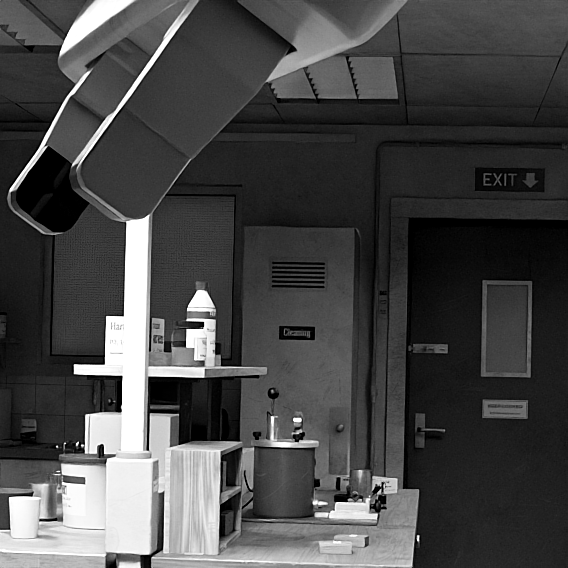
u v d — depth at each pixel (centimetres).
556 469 789.8
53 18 554.8
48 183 41.8
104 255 807.3
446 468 794.5
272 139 789.4
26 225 800.5
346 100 727.8
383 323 782.9
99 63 43.3
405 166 785.6
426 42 583.9
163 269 804.3
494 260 797.3
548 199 778.9
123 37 39.9
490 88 676.9
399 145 781.5
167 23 39.4
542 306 794.1
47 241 807.9
